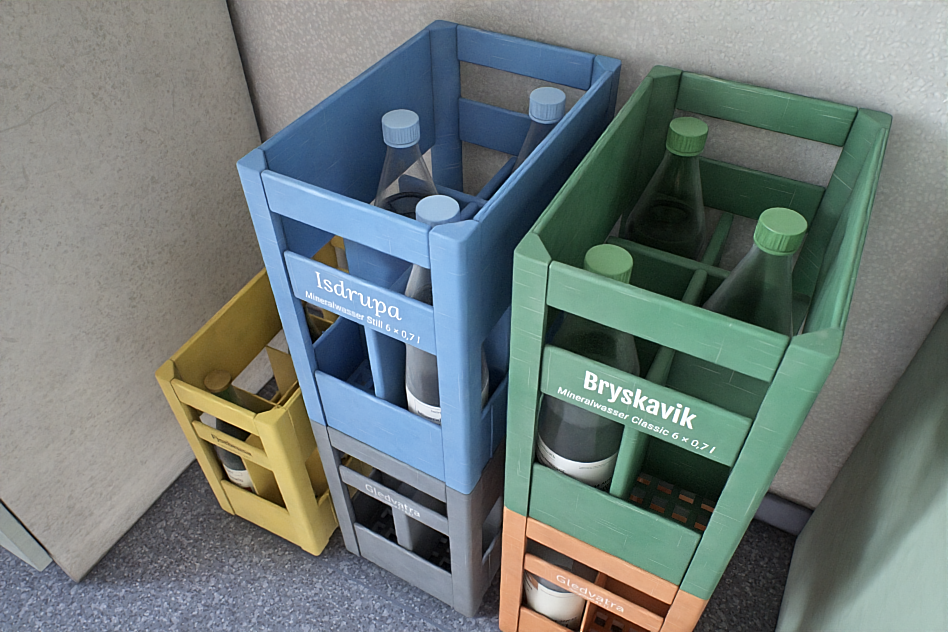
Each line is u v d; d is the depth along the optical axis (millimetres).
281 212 545
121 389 908
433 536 937
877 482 678
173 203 883
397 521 839
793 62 609
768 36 605
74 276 790
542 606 813
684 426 488
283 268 595
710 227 752
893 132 606
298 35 856
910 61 566
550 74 688
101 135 762
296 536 954
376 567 965
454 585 856
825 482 910
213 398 781
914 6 542
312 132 596
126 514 993
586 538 648
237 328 913
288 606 929
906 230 654
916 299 692
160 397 976
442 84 746
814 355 396
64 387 827
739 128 668
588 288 446
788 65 612
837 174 618
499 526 898
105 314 846
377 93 660
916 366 692
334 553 980
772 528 998
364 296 565
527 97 758
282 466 812
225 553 982
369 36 807
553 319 587
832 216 634
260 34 885
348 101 625
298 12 834
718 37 625
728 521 528
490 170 847
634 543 614
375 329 588
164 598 939
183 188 889
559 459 606
